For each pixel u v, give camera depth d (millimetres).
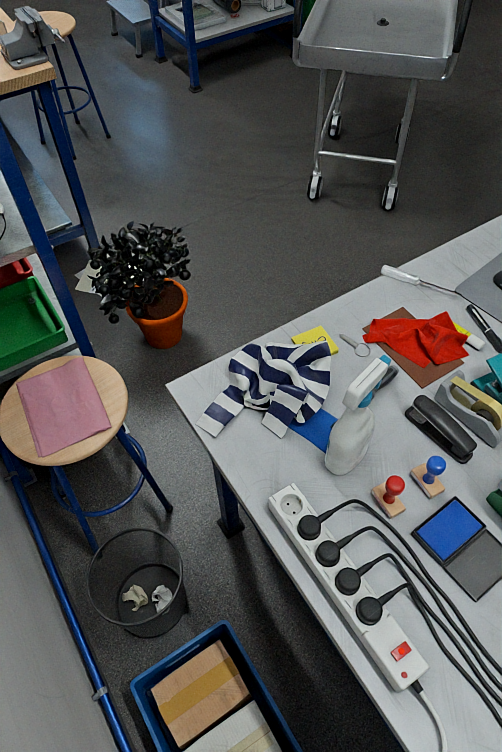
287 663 1601
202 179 2988
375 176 2969
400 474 1026
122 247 1932
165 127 3302
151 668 1450
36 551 1613
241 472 1036
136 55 3821
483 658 844
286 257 2611
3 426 1372
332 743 1485
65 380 1448
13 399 1419
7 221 1402
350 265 2569
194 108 3422
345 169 3012
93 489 1936
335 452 963
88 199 2908
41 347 1614
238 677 1457
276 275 2541
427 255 1372
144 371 2234
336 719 1517
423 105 3382
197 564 1774
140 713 1536
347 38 2408
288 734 1357
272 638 1641
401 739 786
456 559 929
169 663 1492
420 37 2397
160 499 1799
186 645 1480
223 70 3700
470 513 970
